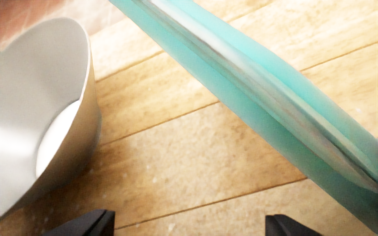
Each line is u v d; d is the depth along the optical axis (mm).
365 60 319
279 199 298
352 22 343
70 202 413
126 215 366
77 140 378
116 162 407
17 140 484
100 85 488
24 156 476
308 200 287
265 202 303
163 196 355
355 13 346
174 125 391
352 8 351
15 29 2949
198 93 396
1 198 423
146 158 389
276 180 307
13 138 484
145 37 489
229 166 335
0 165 462
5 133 485
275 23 389
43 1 2938
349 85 315
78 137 378
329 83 325
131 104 440
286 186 301
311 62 345
